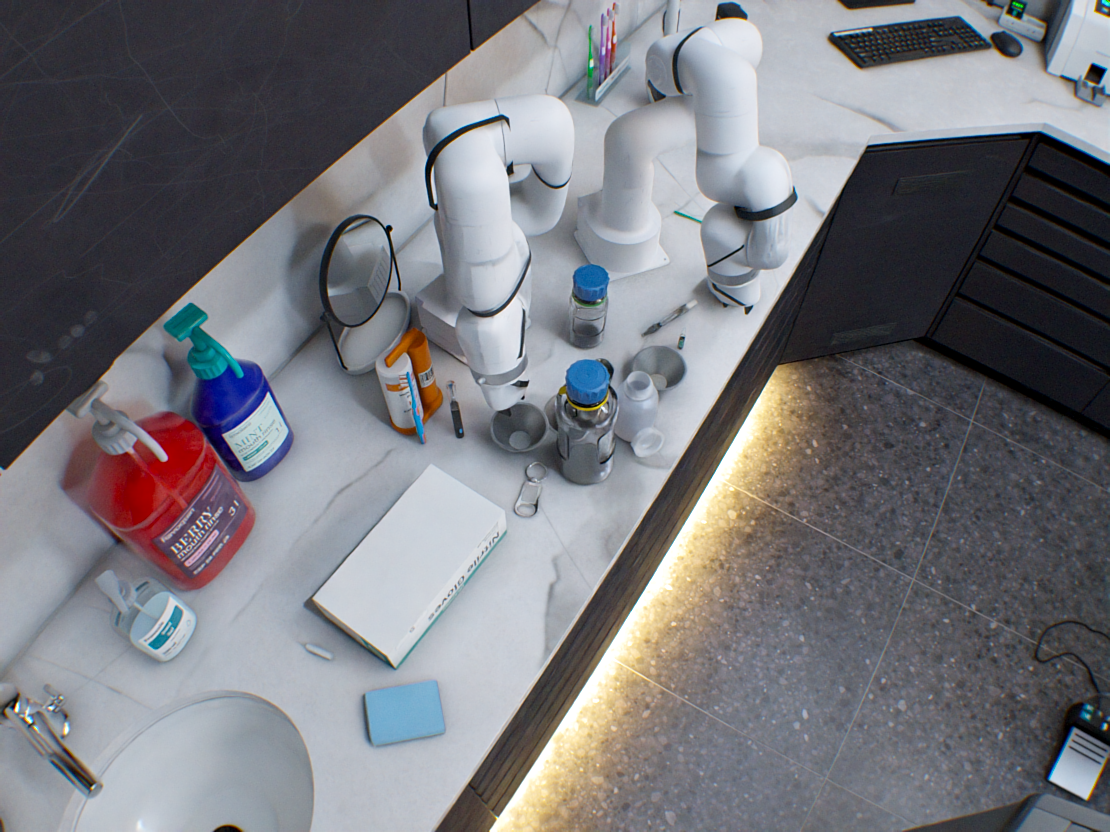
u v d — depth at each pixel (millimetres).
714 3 1885
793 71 1712
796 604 1994
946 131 1612
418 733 924
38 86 366
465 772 911
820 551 2075
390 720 933
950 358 2434
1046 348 2107
